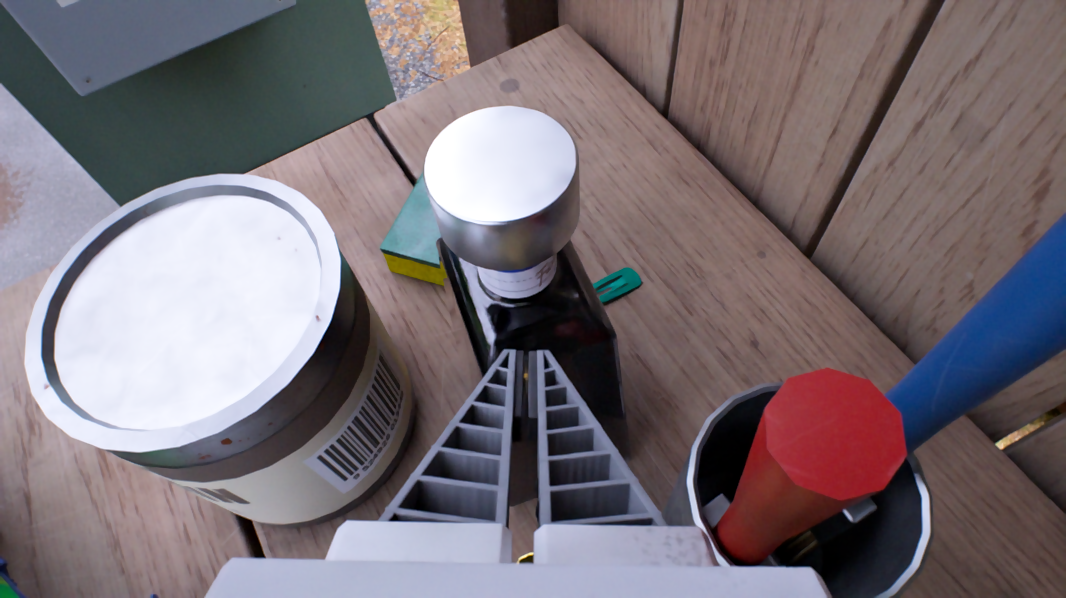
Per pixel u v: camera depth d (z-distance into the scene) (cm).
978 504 28.6
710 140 40.4
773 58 32.1
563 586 7.5
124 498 31.7
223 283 23.1
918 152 27.4
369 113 124.6
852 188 31.8
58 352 22.2
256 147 117.0
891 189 29.7
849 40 27.6
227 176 25.2
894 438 9.4
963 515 28.5
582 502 11.1
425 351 34.4
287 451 23.3
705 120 39.8
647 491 30.0
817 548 27.8
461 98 43.4
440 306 35.7
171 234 24.4
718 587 7.5
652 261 36.1
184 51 85.3
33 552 30.8
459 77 44.4
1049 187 23.2
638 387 32.5
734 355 33.0
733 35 33.8
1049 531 27.9
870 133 30.0
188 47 85.2
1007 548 27.7
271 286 22.9
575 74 43.7
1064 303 11.9
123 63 82.4
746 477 12.9
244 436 21.1
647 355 33.3
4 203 159.8
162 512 31.3
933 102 25.6
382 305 36.0
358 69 116.1
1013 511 28.4
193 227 24.5
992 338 13.6
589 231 37.4
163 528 30.9
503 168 16.6
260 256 23.6
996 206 25.4
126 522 31.1
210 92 105.0
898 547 20.3
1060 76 21.0
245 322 22.2
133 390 21.3
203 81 103.0
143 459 21.2
